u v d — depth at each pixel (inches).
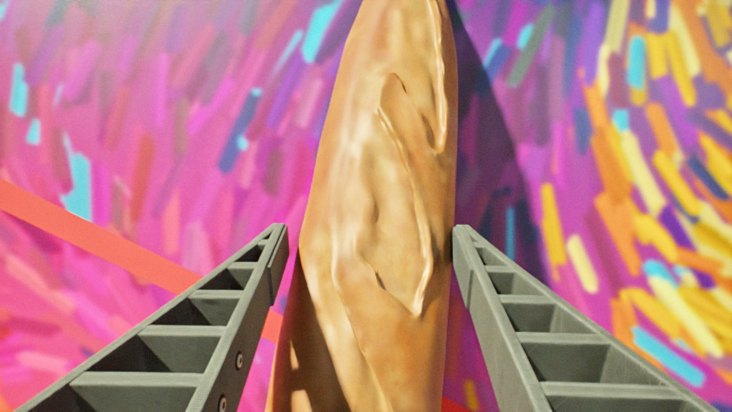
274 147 8.23
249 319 4.23
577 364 3.79
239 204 8.24
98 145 8.29
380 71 6.17
